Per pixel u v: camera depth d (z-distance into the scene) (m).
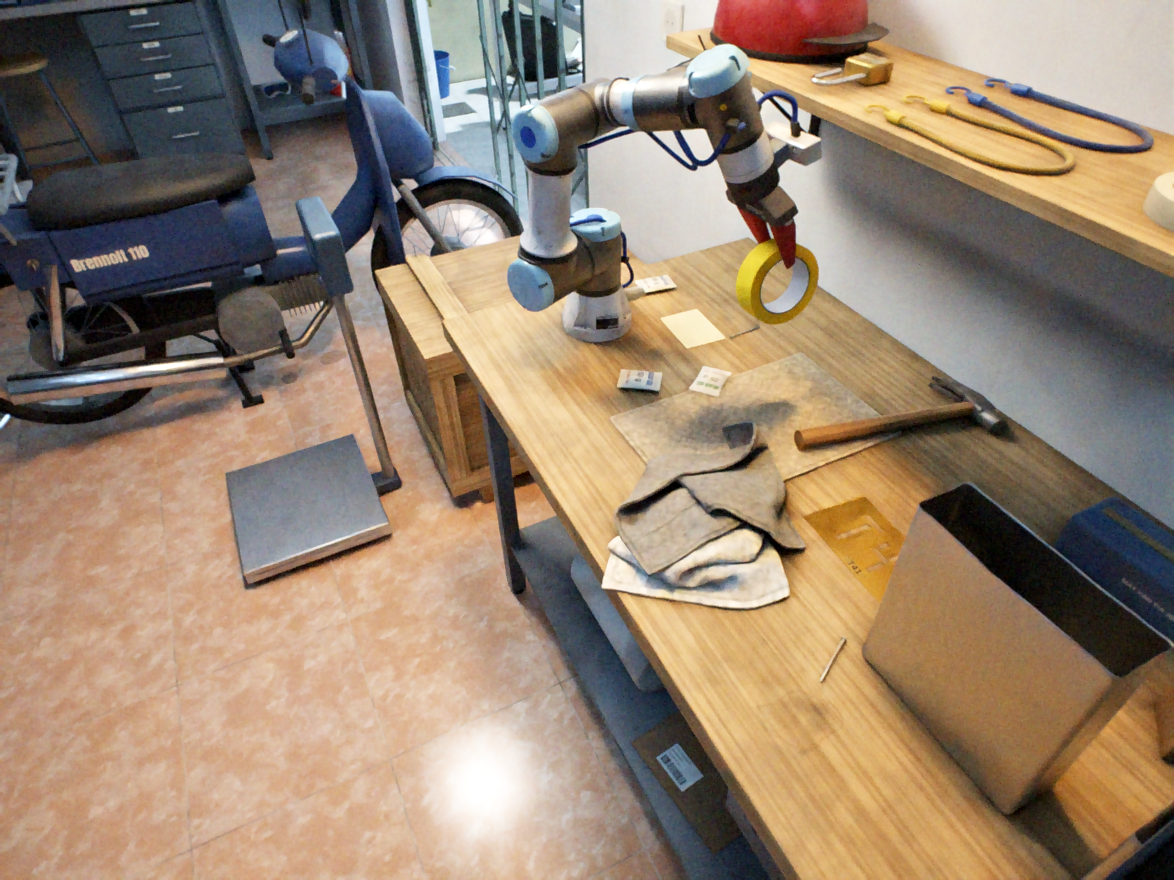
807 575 0.954
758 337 1.352
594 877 1.433
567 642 1.588
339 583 1.974
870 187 1.284
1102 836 0.716
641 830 1.494
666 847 1.469
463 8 4.886
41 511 2.203
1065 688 0.612
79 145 4.259
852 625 0.897
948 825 0.727
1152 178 0.768
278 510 2.080
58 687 1.770
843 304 1.426
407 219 2.495
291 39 2.044
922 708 0.793
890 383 1.242
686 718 0.850
